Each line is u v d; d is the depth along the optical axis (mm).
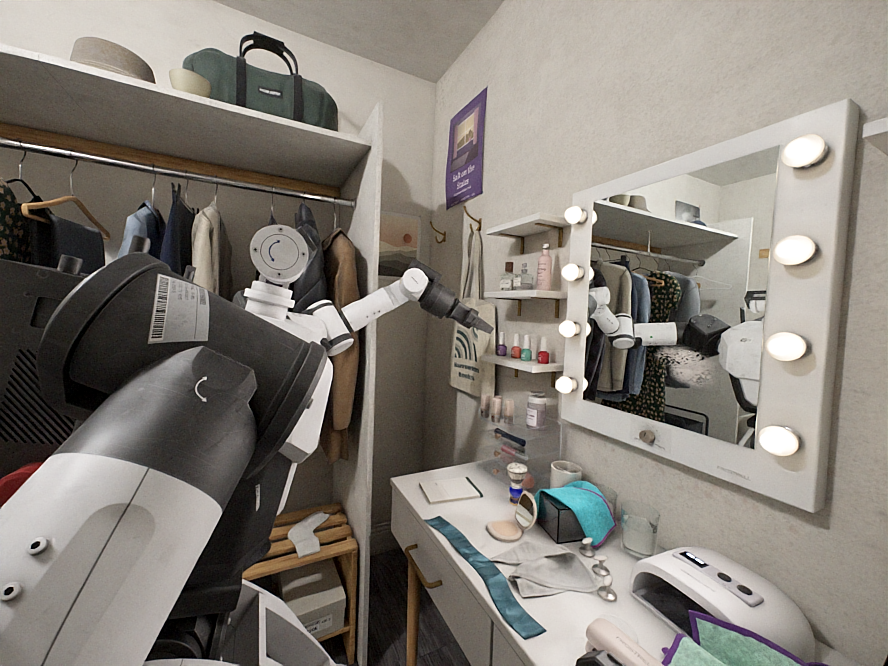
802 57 599
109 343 206
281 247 429
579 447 985
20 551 141
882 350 518
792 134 574
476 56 1483
